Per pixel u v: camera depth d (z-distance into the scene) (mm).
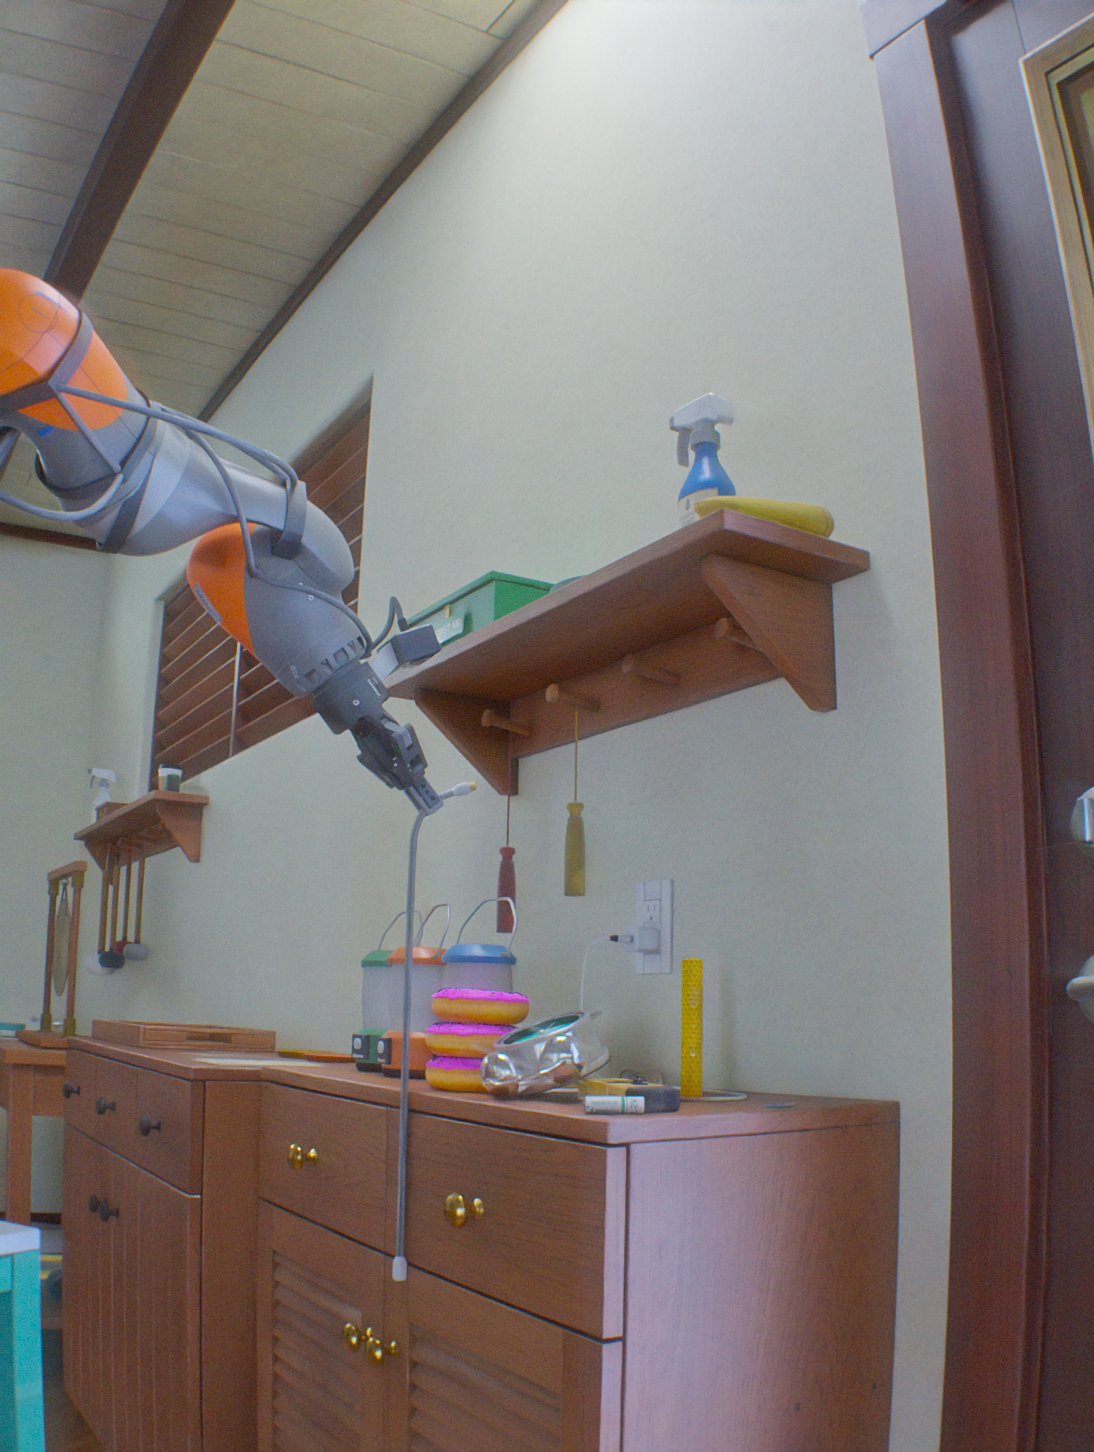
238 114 2474
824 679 1313
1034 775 1084
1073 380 1091
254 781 2934
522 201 2129
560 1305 1008
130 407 1039
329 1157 1455
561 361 1929
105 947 4136
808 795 1338
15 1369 841
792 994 1315
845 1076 1230
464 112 2425
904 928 1194
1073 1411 925
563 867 1736
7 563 4762
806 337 1430
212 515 1204
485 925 1901
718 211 1613
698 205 1656
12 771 4640
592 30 1996
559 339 1944
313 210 2835
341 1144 1429
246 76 2353
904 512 1264
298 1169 1470
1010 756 1088
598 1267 971
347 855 2393
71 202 2752
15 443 3724
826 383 1391
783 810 1369
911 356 1277
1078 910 1025
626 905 1597
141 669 4144
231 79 2360
